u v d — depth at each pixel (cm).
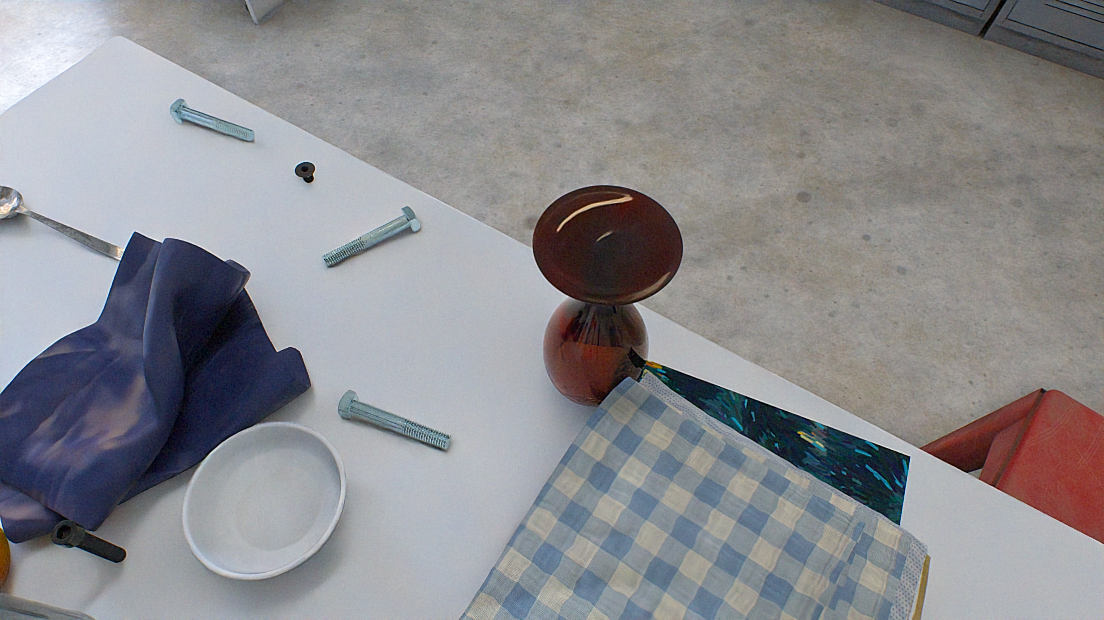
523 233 142.6
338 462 37.7
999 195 147.6
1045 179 150.0
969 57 170.8
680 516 37.3
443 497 39.7
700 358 44.4
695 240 141.6
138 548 38.3
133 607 36.7
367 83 166.4
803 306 133.2
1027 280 136.2
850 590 35.5
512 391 43.2
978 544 38.3
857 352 128.0
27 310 46.4
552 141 156.2
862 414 121.6
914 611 36.0
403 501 39.6
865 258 139.1
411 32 176.3
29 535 37.2
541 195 147.9
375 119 160.0
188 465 39.4
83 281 47.6
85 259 48.6
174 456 39.7
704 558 36.1
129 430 38.7
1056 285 135.6
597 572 35.8
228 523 38.1
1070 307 133.0
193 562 37.9
